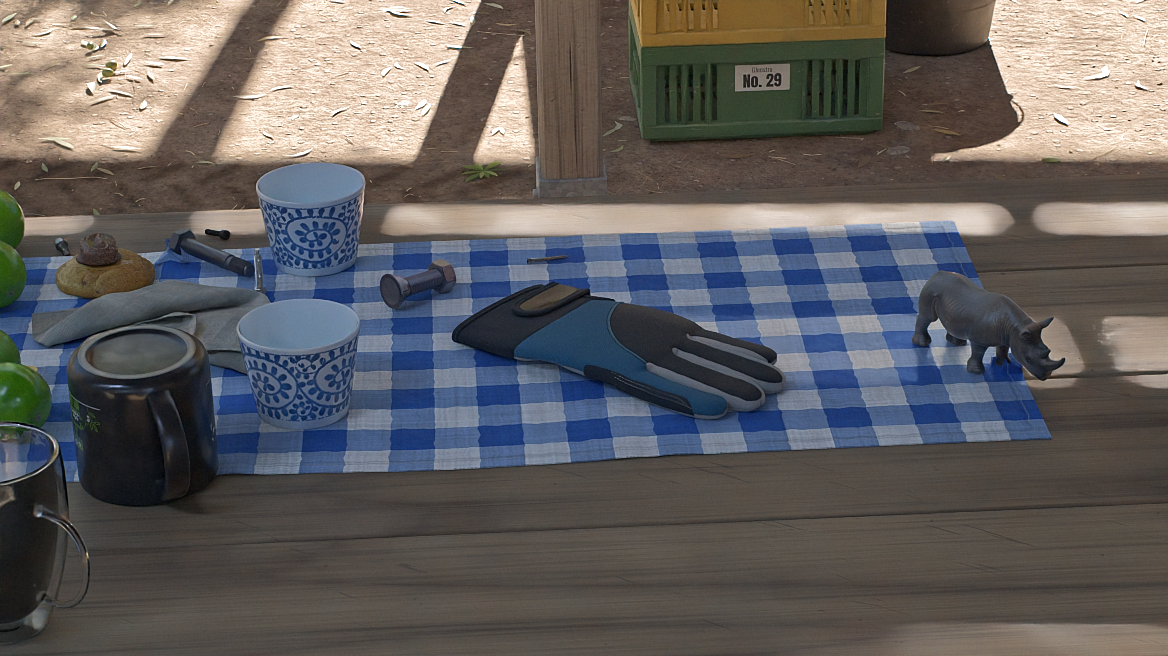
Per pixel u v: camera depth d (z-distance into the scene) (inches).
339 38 201.83
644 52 178.42
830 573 67.60
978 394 76.22
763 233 86.73
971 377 77.16
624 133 183.41
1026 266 84.15
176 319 81.02
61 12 208.58
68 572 68.36
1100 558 68.02
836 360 78.31
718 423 74.90
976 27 195.66
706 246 85.89
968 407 75.52
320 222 83.23
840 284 83.05
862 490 71.44
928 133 182.12
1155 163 176.64
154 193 175.20
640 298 82.34
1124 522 69.63
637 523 70.13
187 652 64.85
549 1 154.58
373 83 192.97
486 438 74.39
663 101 180.26
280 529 70.16
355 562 68.53
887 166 176.98
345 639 65.24
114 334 72.24
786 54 179.03
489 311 80.12
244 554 69.00
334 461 73.35
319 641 65.18
